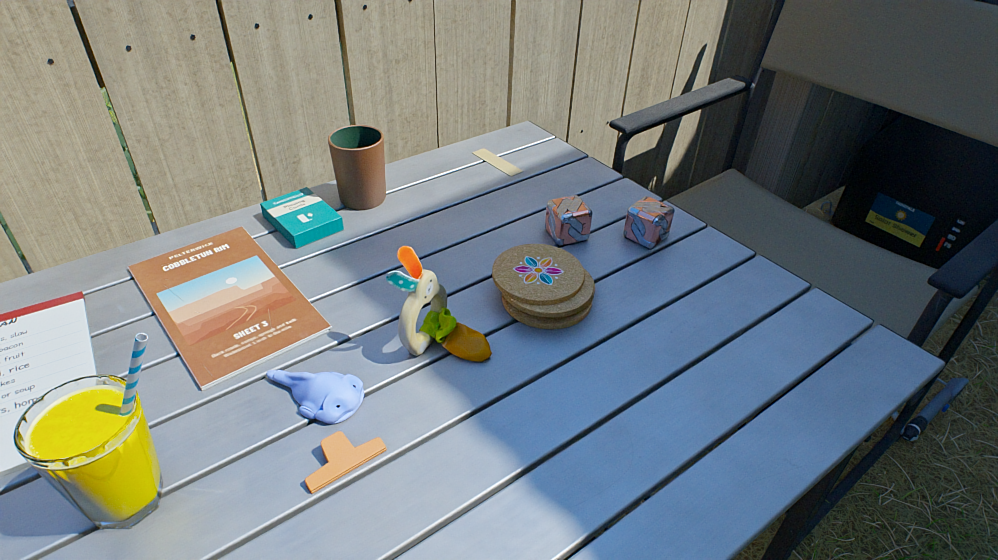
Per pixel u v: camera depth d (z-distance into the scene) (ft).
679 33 4.185
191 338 2.084
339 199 2.798
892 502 4.282
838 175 7.108
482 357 2.044
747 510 1.666
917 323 2.817
